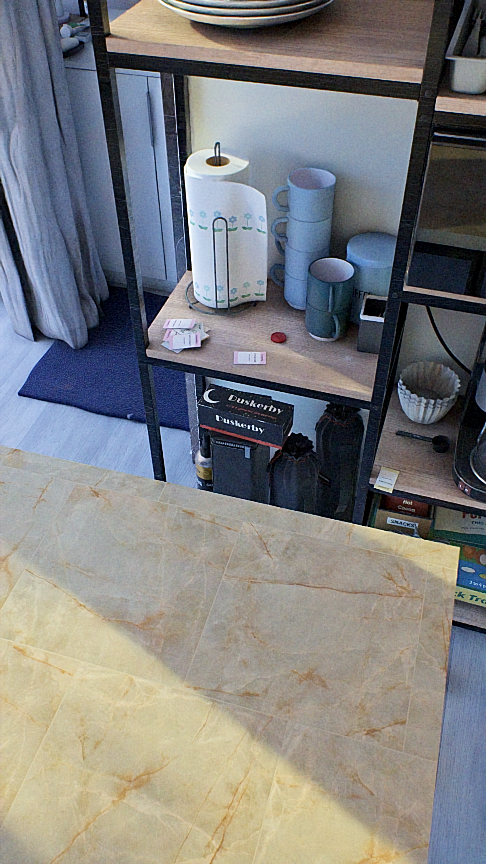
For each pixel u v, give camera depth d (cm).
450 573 87.2
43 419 222.5
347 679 78.0
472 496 140.2
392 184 134.8
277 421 149.0
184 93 132.5
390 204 137.6
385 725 74.5
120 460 210.2
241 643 81.1
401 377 153.9
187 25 104.7
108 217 251.5
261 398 153.9
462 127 94.9
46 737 74.0
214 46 98.4
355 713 75.4
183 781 70.9
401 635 81.5
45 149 208.0
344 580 86.7
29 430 219.2
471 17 110.2
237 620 83.1
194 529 92.2
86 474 98.9
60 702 76.6
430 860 137.6
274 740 73.6
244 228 135.3
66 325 237.4
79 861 66.2
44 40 198.5
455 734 154.1
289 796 69.8
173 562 88.7
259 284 145.7
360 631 81.9
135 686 77.7
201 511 94.2
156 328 145.0
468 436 147.5
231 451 157.6
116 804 69.5
